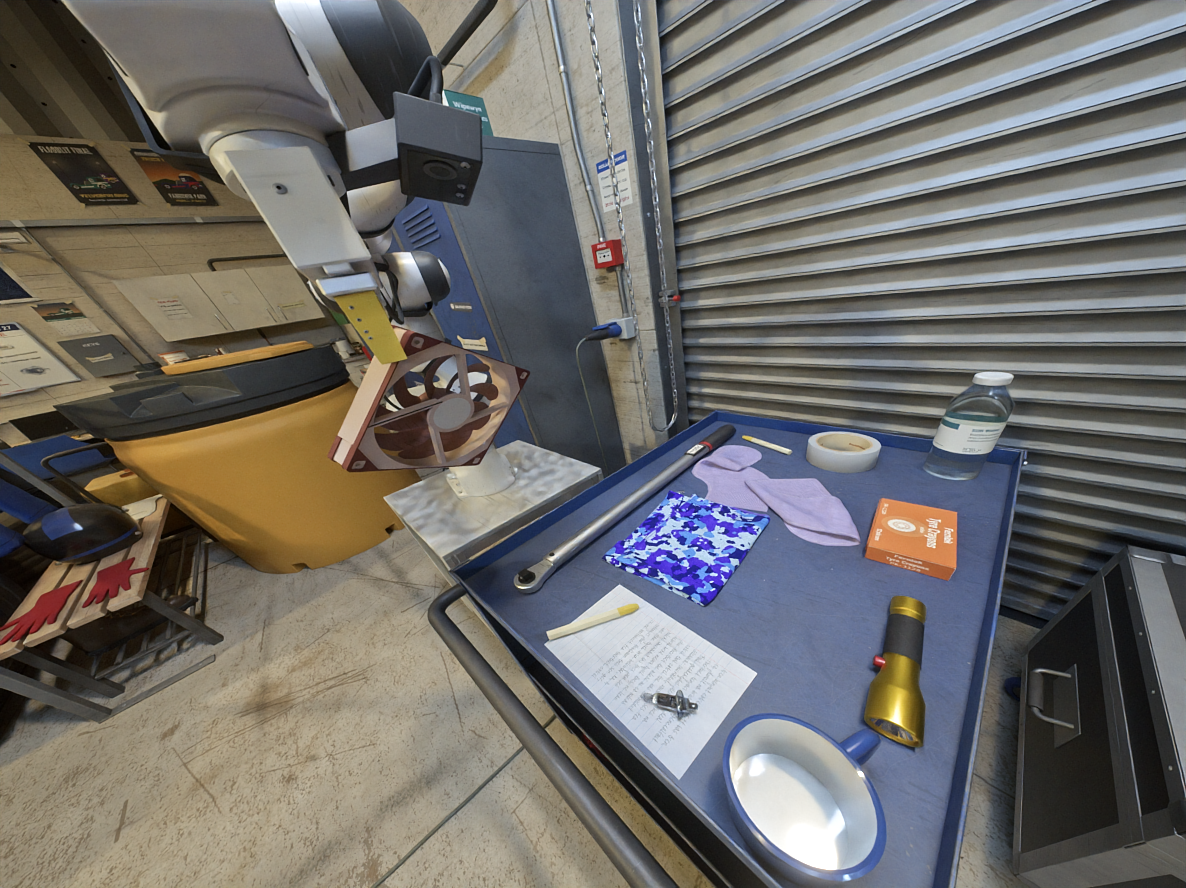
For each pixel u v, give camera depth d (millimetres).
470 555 795
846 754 228
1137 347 656
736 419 881
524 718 330
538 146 1052
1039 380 765
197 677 1280
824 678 340
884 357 923
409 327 706
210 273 3044
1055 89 574
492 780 873
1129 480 759
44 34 2481
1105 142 570
